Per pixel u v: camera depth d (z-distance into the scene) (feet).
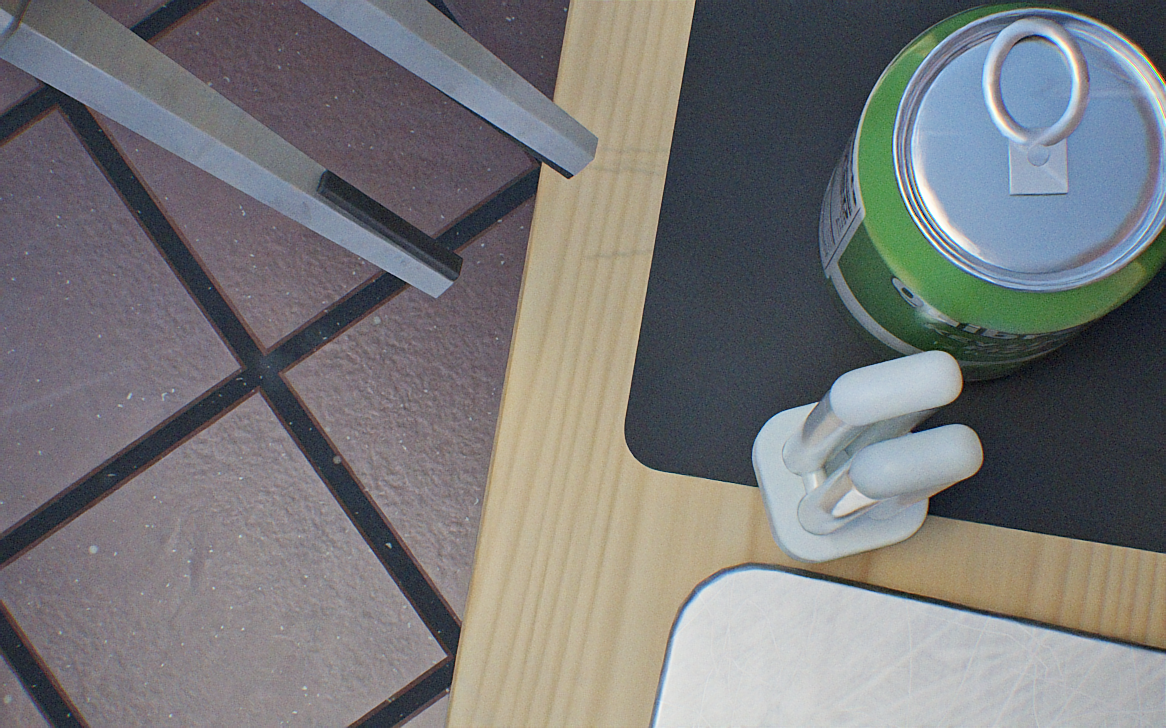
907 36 2.080
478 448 5.022
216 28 5.116
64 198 5.078
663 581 2.047
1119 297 1.696
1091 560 2.048
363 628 4.984
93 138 5.098
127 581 4.996
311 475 5.017
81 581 4.996
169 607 4.990
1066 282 1.655
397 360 5.042
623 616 2.044
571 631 2.043
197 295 5.063
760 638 1.983
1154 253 1.685
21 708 4.969
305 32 5.114
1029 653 1.982
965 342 1.790
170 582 4.995
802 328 2.054
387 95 5.100
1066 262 1.664
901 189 1.659
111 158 5.093
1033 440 2.044
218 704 4.969
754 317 2.055
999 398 2.047
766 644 1.983
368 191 5.079
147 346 5.046
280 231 5.070
